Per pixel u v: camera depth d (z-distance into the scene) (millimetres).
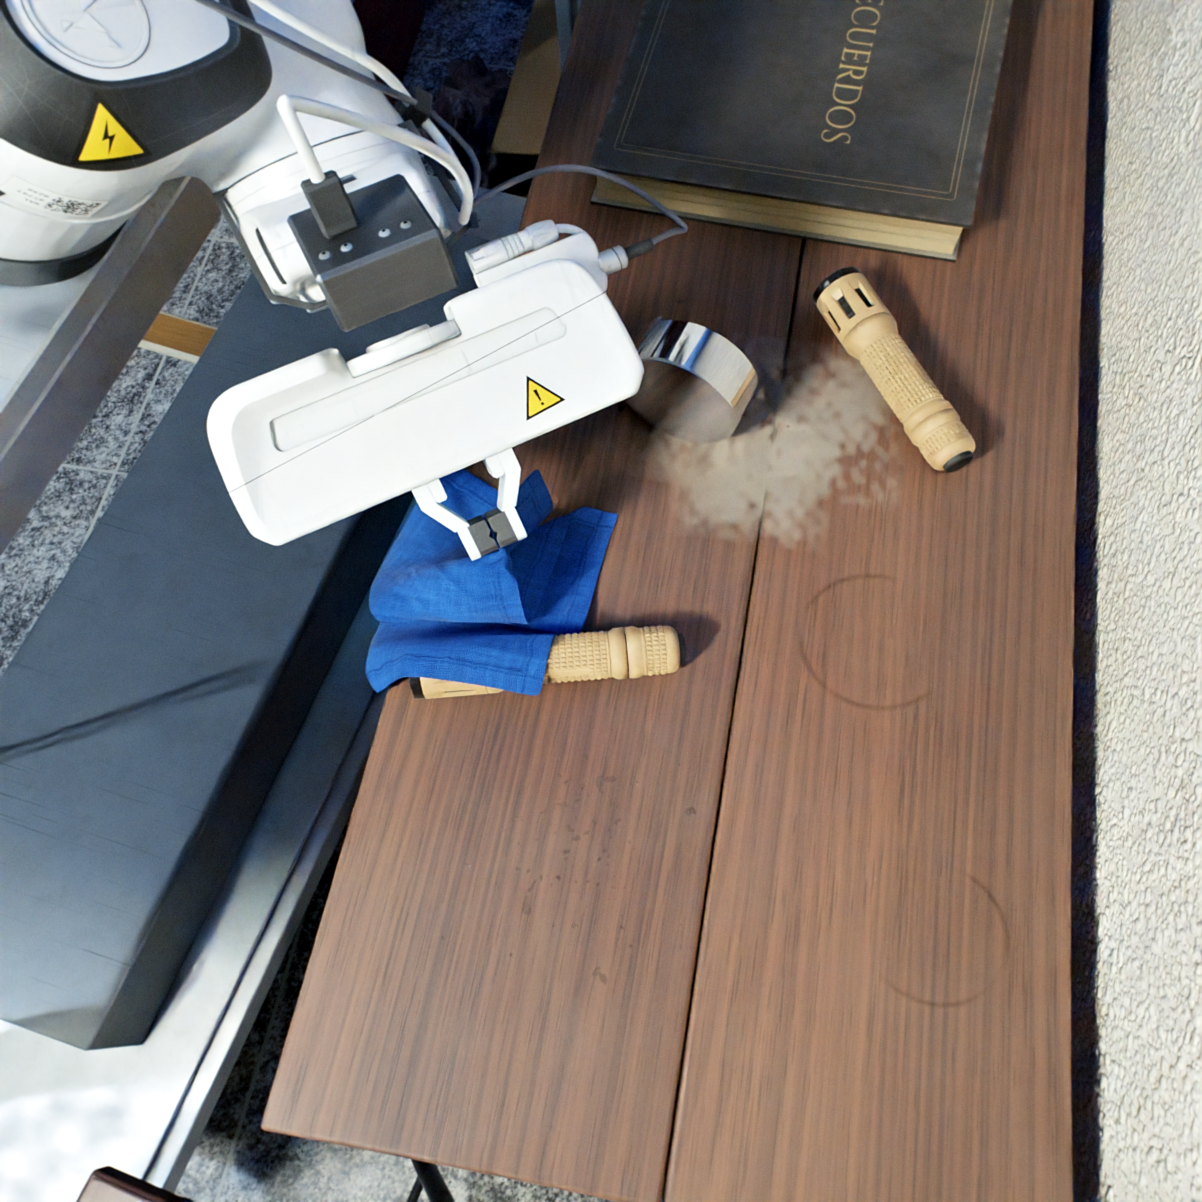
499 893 497
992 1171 446
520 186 1673
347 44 401
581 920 491
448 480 584
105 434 1527
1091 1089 485
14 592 1430
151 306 537
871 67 659
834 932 485
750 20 679
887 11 677
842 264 640
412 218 322
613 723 528
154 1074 948
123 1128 932
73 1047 959
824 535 567
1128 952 468
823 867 497
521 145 1392
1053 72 695
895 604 549
